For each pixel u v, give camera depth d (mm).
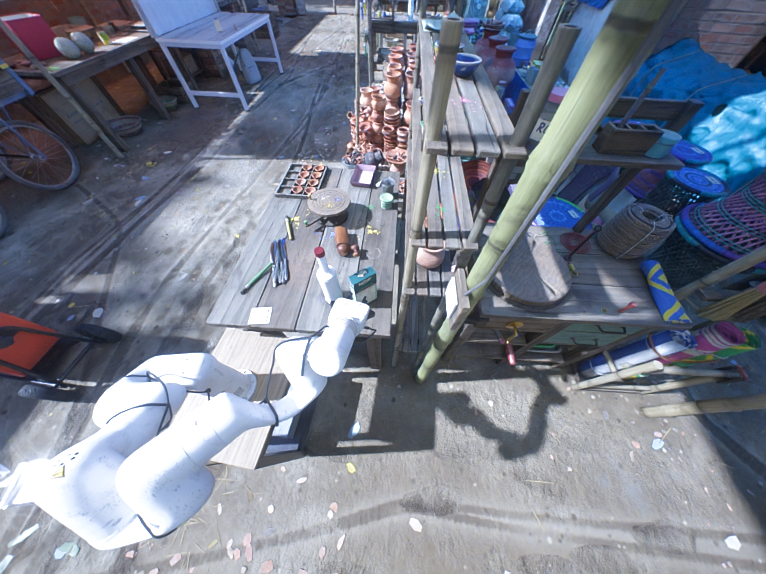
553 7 4760
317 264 1032
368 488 1208
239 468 1236
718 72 2360
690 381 1234
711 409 1133
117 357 1527
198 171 2680
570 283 937
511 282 931
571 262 1056
